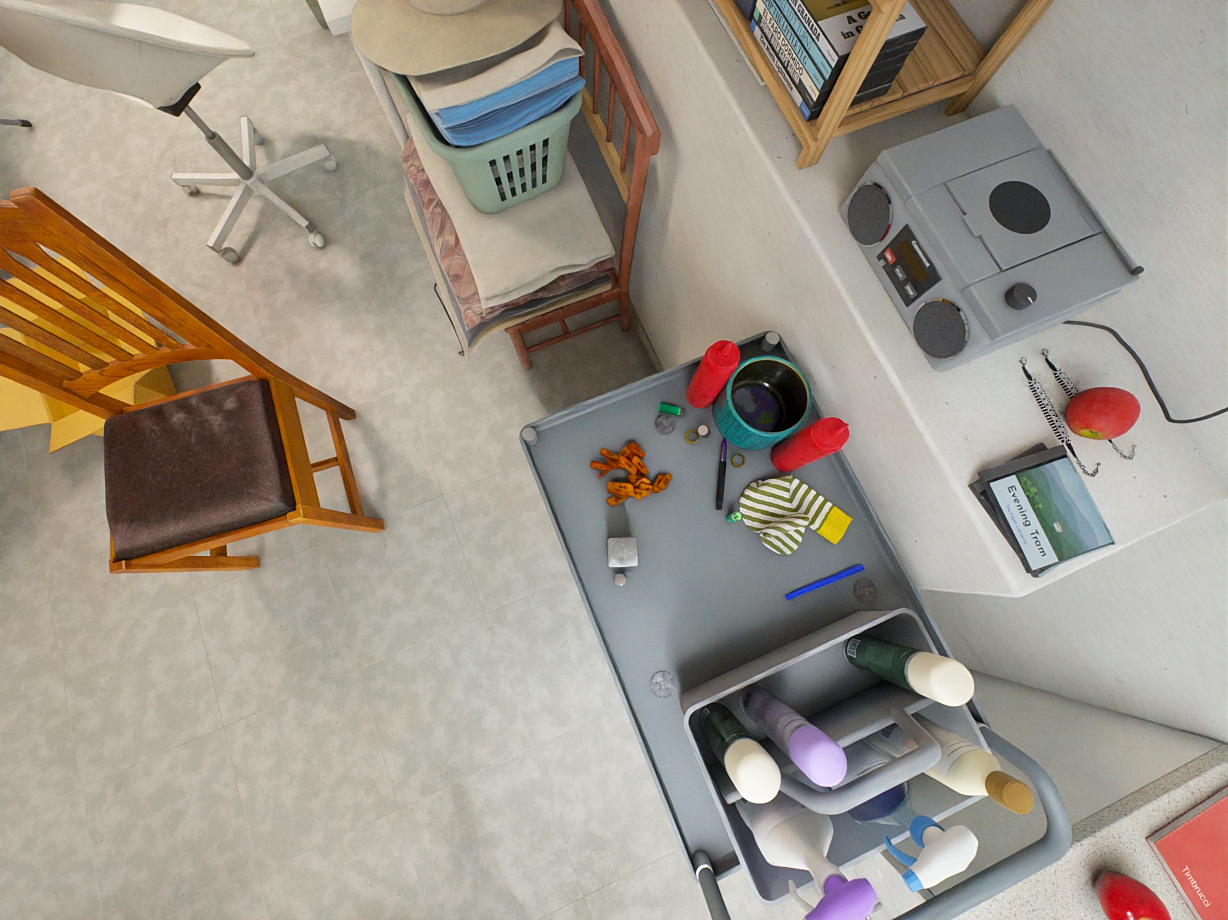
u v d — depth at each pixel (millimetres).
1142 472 638
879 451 749
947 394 658
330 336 1782
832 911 461
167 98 1332
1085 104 626
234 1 2120
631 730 1508
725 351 662
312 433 1700
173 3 2112
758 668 685
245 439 1164
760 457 820
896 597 773
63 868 1405
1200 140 545
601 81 1227
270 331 1782
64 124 1966
